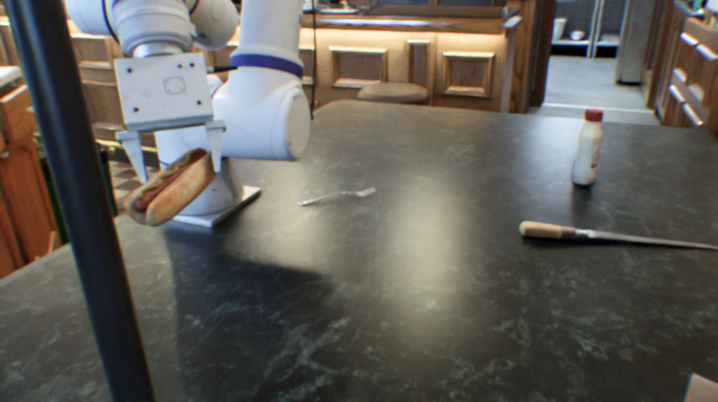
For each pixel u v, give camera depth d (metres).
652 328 0.854
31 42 0.187
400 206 1.280
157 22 0.720
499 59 2.667
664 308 0.901
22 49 0.188
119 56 3.544
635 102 5.107
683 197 1.297
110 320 0.235
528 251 1.078
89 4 0.877
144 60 0.729
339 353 0.813
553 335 0.842
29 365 0.804
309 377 0.768
